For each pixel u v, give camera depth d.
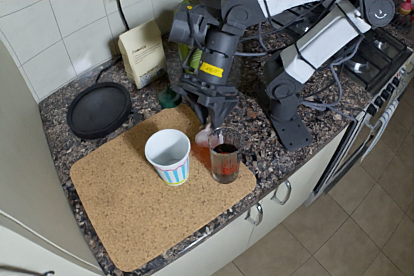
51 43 0.630
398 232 1.241
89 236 0.471
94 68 0.781
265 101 0.651
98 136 0.608
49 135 0.628
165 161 0.556
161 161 0.546
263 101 0.651
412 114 1.797
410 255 1.145
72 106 0.661
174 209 0.505
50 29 0.598
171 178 0.503
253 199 0.515
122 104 0.656
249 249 1.300
